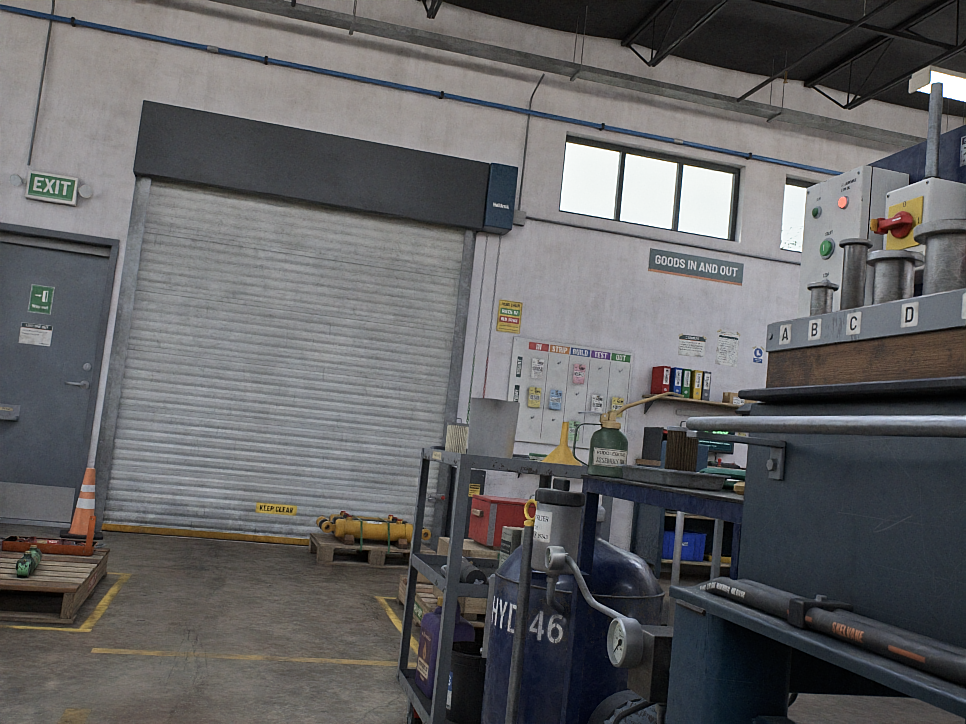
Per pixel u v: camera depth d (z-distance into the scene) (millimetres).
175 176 6752
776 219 8218
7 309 6733
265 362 6964
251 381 6929
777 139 8275
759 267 8142
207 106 7038
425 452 2946
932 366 810
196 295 6882
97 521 6552
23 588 3705
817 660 1002
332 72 7237
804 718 3486
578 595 1916
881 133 7963
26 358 6743
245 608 4425
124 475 6636
